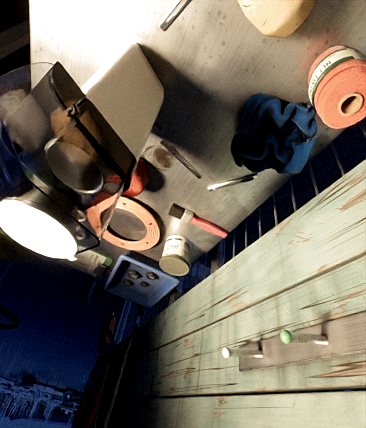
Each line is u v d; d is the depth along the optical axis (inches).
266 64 15.77
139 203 27.81
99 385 51.74
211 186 24.05
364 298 12.83
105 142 10.85
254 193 23.70
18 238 10.27
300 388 14.26
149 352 41.32
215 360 22.81
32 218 10.71
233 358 20.58
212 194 24.79
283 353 15.75
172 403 27.00
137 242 32.18
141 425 32.38
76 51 17.29
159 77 17.54
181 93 18.08
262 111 17.14
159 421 28.16
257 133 18.39
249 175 22.28
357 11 13.22
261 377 17.09
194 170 22.75
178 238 30.41
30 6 15.82
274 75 16.14
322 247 16.48
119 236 33.49
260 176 22.14
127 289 44.54
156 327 42.08
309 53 14.94
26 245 10.58
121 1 14.77
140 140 13.33
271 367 16.38
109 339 75.22
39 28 16.65
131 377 44.08
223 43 15.37
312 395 13.34
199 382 23.84
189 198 25.79
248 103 17.09
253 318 20.19
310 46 14.68
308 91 14.96
